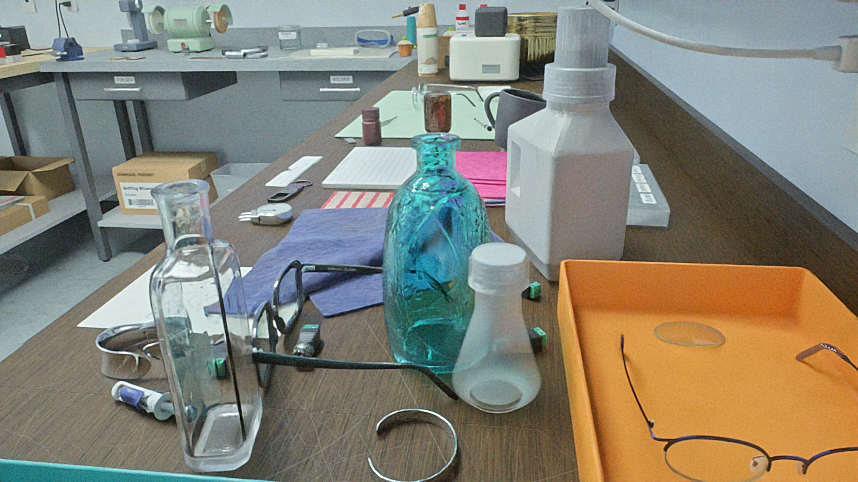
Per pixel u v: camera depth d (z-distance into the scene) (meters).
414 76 1.849
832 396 0.409
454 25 2.733
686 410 0.399
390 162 0.947
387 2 2.756
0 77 2.319
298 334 0.504
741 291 0.496
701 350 0.462
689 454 0.362
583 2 2.639
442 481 0.351
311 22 2.839
